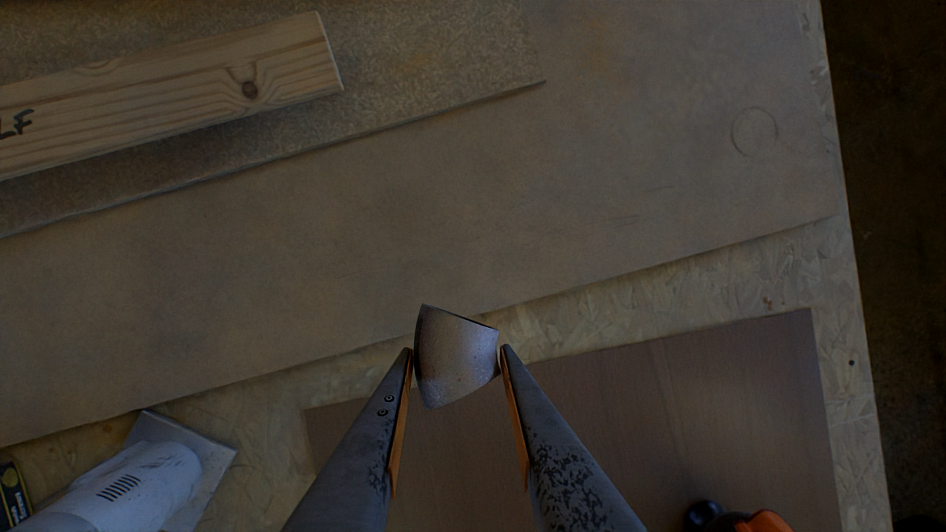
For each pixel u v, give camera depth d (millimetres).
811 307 585
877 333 1674
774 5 557
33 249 469
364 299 508
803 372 583
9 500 463
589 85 533
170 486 437
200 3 472
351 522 107
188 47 423
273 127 483
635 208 542
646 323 559
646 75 540
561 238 533
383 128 504
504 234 525
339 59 489
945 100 1687
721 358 570
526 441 137
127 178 467
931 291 1697
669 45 543
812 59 578
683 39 545
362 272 507
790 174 564
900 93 1665
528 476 130
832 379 590
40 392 472
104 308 477
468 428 535
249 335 495
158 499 417
